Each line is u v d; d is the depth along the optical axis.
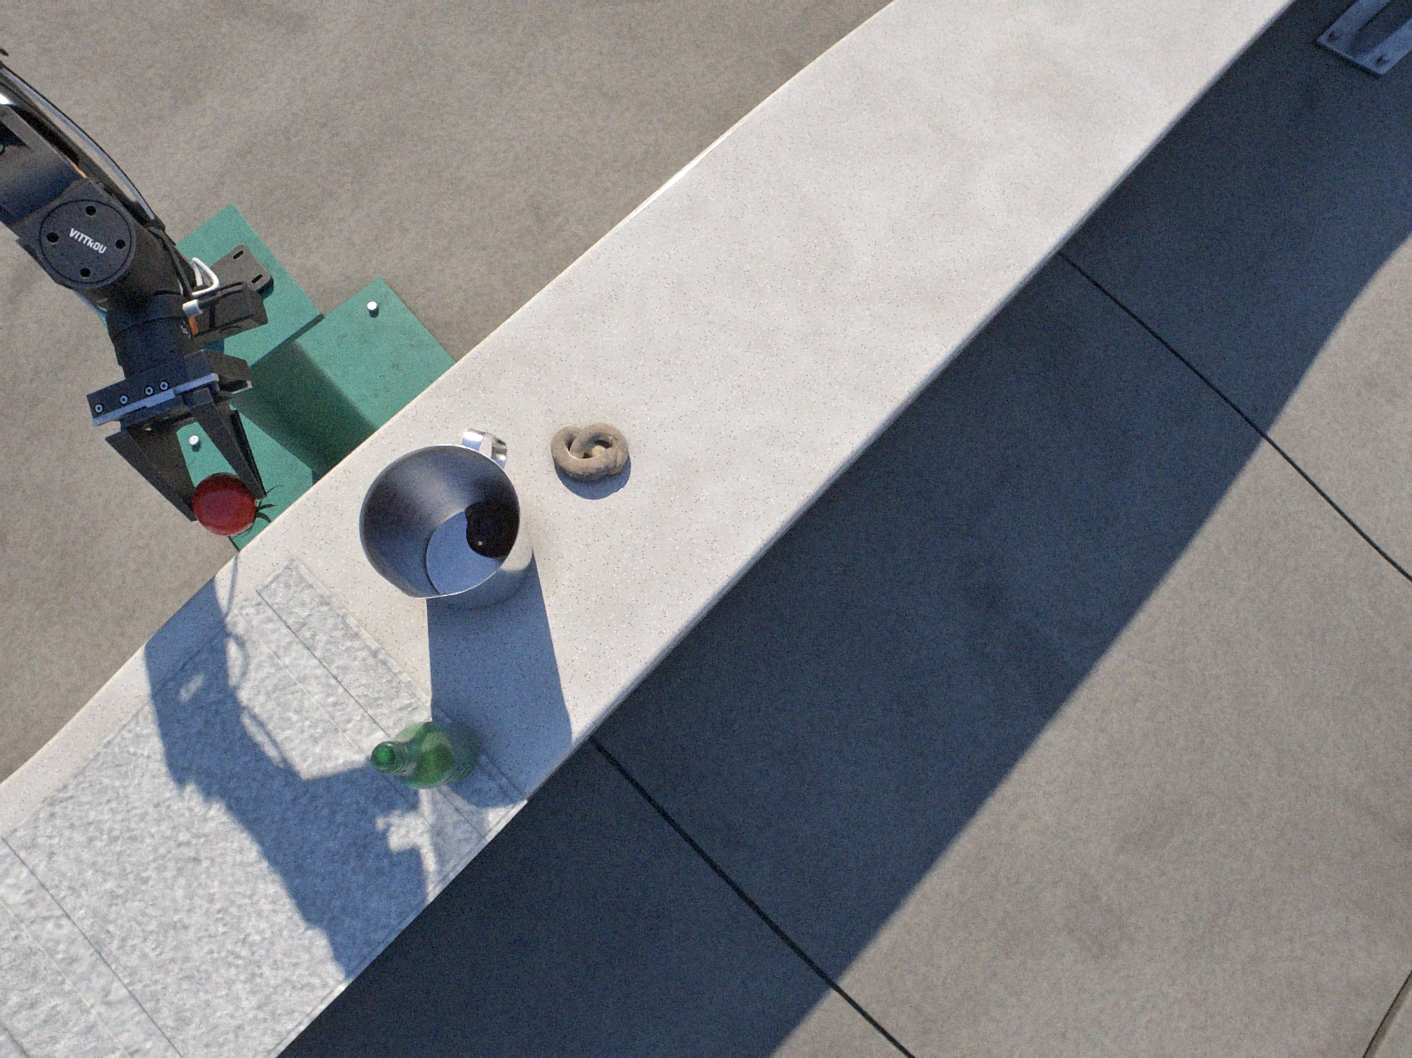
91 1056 0.757
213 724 0.842
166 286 0.556
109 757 0.826
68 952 0.777
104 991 0.770
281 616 0.874
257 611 0.874
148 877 0.799
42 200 0.514
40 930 0.781
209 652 0.860
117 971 0.775
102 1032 0.762
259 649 0.864
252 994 0.777
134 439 0.551
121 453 0.554
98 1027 0.763
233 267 0.973
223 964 0.783
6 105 0.519
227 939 0.789
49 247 0.464
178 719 0.841
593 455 0.928
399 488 0.797
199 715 0.843
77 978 0.772
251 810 0.823
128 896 0.793
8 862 0.795
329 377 1.238
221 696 0.850
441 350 1.523
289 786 0.831
